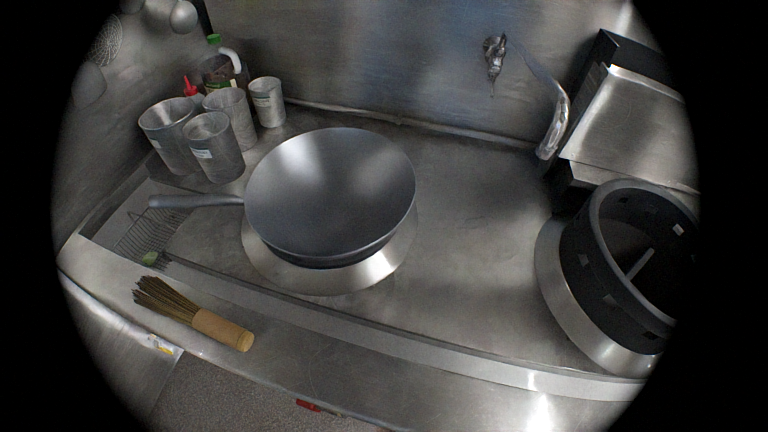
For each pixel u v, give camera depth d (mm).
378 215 697
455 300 614
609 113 647
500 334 567
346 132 802
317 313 640
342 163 812
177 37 840
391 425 423
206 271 675
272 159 747
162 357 1066
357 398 447
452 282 642
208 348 484
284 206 721
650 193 632
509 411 434
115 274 563
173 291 532
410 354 589
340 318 634
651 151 674
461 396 451
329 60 931
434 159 916
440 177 863
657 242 678
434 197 809
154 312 518
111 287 542
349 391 454
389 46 845
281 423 1047
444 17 742
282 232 647
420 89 923
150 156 819
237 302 648
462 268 665
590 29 648
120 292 537
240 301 650
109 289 539
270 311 638
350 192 785
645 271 732
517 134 941
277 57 971
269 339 503
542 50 728
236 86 910
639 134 655
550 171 900
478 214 773
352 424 1060
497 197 817
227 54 855
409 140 977
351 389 456
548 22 672
